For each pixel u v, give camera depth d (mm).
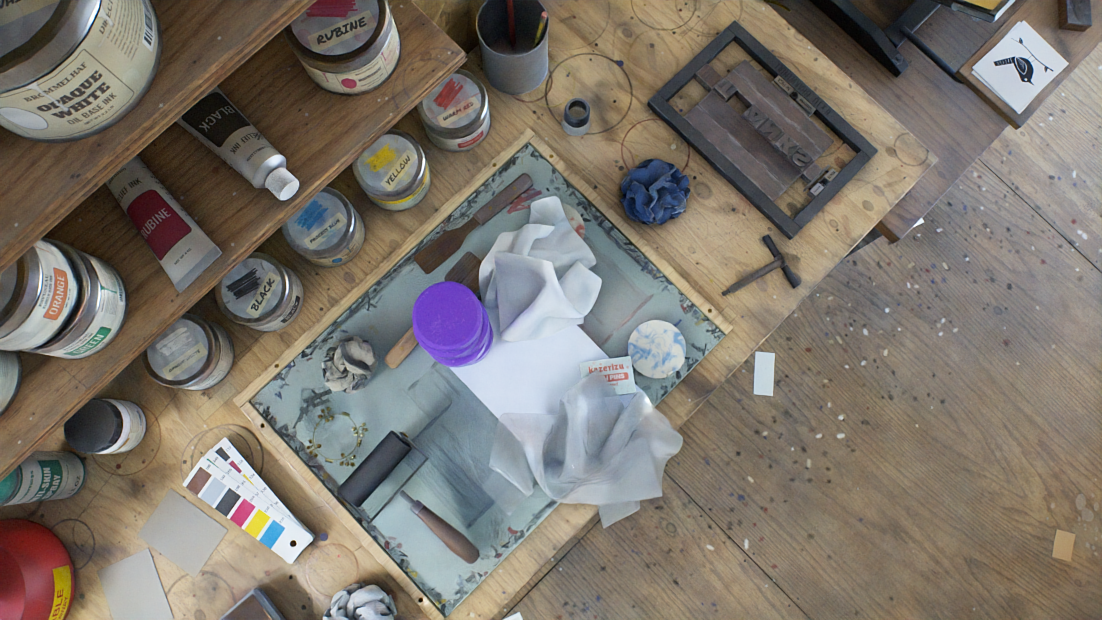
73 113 468
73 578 1024
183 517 1042
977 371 1993
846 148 1145
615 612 1882
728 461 1948
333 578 1032
